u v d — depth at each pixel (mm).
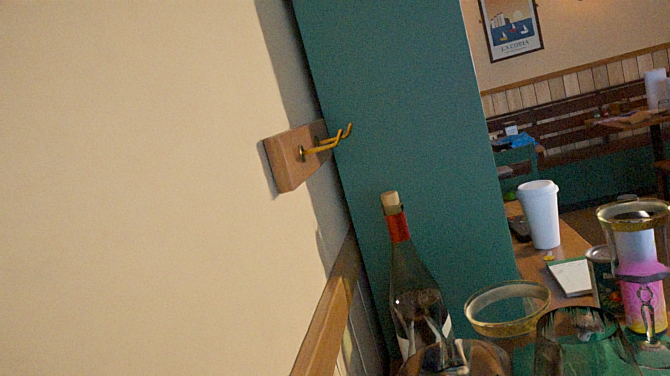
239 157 421
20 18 207
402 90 714
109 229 233
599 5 3936
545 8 3997
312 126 645
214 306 316
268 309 404
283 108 605
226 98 424
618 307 749
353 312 725
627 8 3912
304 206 593
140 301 243
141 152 275
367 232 770
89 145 233
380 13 695
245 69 494
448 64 697
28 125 198
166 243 278
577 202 3936
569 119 4106
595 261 751
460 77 699
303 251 544
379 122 729
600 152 3828
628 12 3917
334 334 521
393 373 775
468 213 741
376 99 722
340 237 759
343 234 788
